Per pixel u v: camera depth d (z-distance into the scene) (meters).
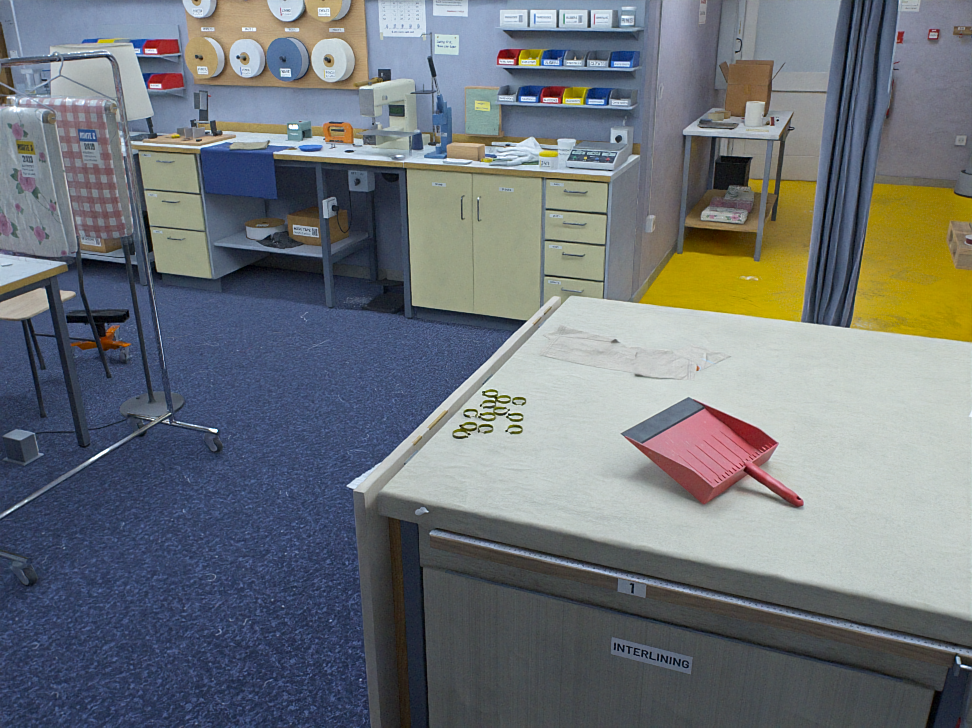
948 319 4.969
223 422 3.832
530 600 1.680
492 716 1.832
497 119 4.951
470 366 4.387
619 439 1.896
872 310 5.116
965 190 7.886
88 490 3.311
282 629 2.580
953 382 2.160
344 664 2.444
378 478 1.775
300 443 3.648
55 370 4.375
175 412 3.926
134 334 4.832
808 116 8.372
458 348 4.610
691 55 5.836
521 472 1.768
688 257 6.155
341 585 2.771
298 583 2.782
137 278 5.787
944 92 8.007
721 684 1.586
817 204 4.404
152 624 2.603
